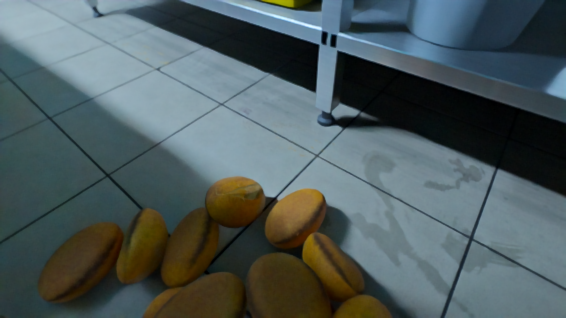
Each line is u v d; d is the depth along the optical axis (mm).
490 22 373
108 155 578
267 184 516
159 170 545
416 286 386
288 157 563
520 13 366
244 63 843
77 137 619
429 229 446
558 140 584
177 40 968
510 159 549
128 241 354
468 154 560
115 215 476
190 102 705
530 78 353
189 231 384
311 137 604
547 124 621
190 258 356
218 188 392
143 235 363
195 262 356
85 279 355
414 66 412
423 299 374
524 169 530
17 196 508
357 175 527
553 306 365
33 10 1214
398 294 379
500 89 359
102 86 767
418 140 592
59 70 834
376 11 528
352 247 427
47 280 347
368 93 718
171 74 806
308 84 754
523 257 412
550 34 443
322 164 548
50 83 783
